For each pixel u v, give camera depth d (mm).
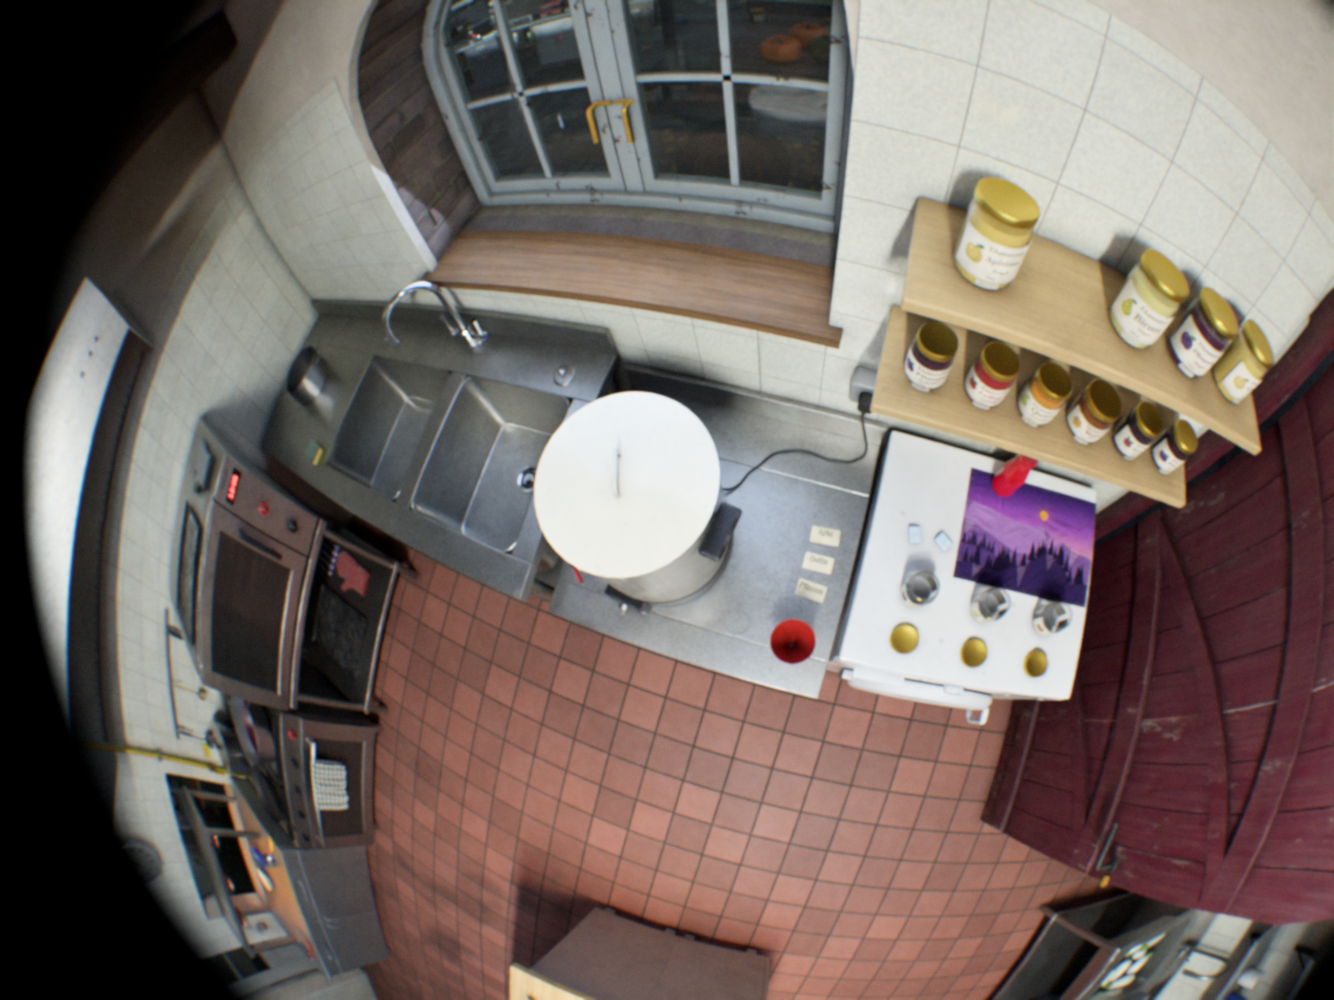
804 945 1454
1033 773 1409
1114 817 838
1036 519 1222
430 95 805
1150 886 500
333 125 562
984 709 1361
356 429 1429
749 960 1296
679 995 903
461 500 1480
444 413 1329
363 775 1453
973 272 598
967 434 854
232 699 784
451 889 1444
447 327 1445
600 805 1713
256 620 912
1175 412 861
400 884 1376
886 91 534
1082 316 610
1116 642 1211
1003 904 1458
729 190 1134
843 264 887
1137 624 1101
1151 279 486
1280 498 594
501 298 1259
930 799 1706
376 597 1802
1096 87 378
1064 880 1459
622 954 1105
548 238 1187
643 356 1381
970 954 1346
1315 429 464
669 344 1294
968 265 596
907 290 618
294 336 1430
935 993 1242
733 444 1448
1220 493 851
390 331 1128
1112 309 599
